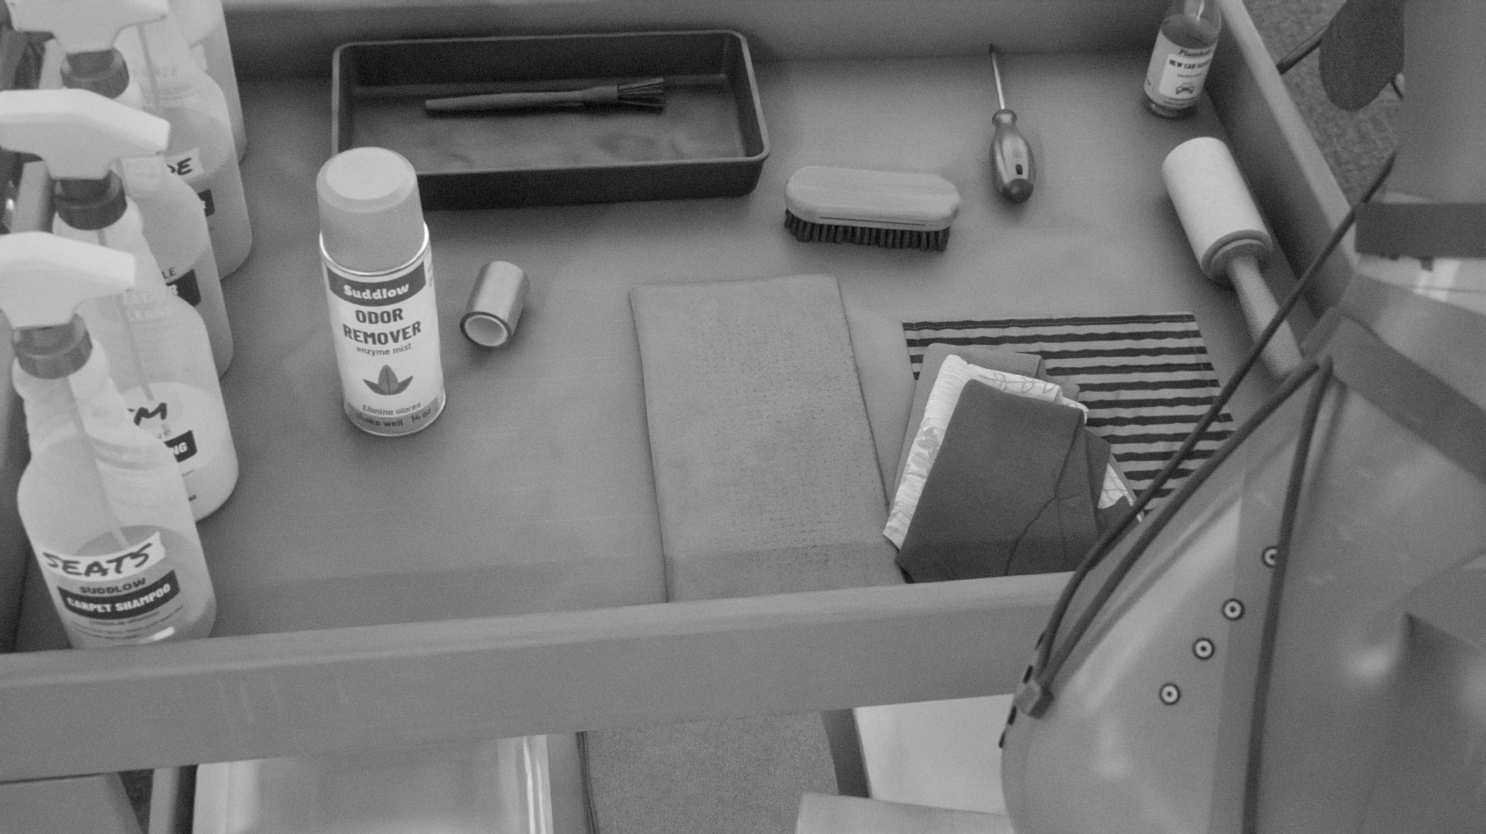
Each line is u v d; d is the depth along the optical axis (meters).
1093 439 1.198
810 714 1.500
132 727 1.014
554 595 1.111
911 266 1.325
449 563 1.122
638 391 1.227
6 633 1.048
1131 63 1.505
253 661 0.986
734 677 1.061
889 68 1.480
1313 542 0.649
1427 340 0.639
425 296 1.115
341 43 1.404
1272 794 0.644
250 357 1.225
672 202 1.355
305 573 1.110
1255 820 0.641
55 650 0.983
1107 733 0.677
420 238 1.086
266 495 1.148
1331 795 0.639
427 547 1.129
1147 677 0.671
